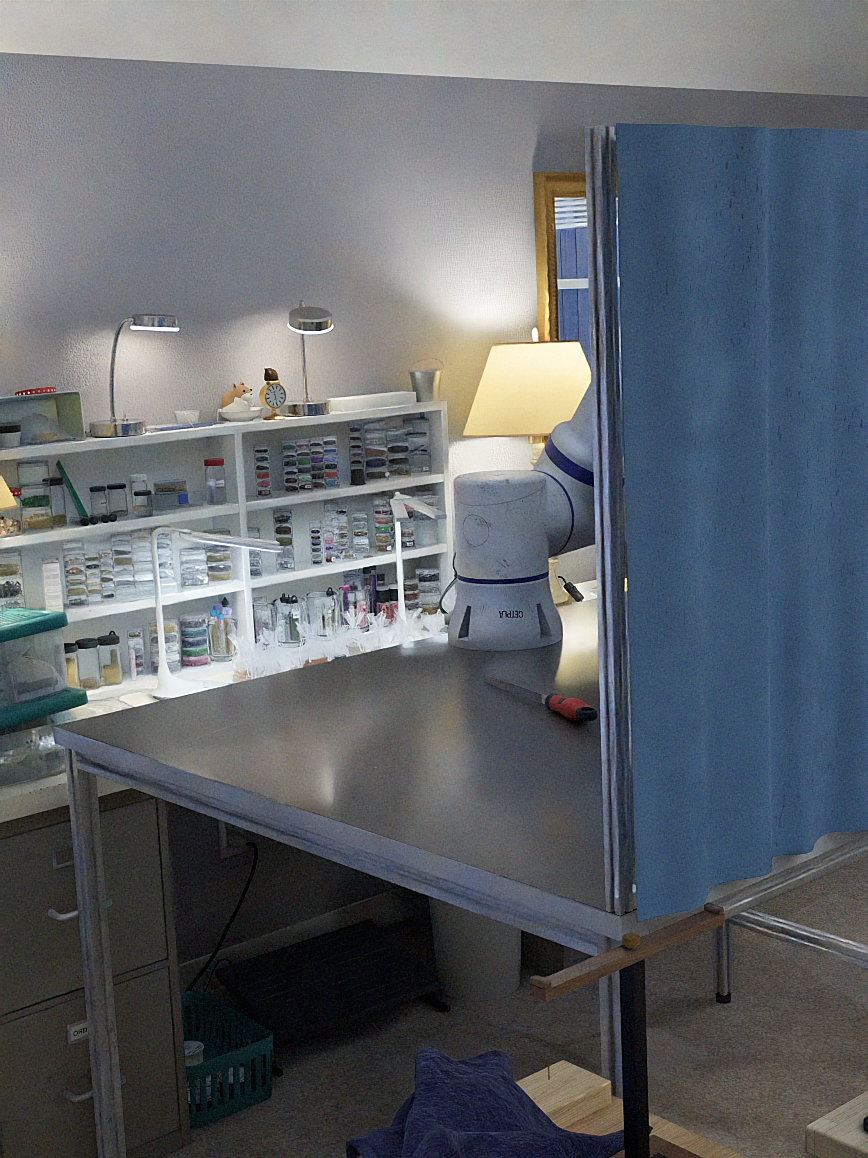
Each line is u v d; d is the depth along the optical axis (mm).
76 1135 2940
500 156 4080
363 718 2450
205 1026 3451
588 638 2905
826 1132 1559
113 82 3385
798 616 1777
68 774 2494
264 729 2415
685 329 1598
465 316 4060
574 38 4076
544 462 2975
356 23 3652
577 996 3657
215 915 3762
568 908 1722
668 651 1630
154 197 3472
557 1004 3622
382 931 3729
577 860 1829
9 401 3285
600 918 1690
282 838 2104
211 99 3536
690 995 3638
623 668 1634
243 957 3815
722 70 4505
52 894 2859
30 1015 2857
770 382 1724
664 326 1583
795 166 1699
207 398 3606
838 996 3603
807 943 3395
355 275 3830
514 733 2336
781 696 1788
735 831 1743
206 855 3729
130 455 3476
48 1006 2875
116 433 3338
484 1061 1607
